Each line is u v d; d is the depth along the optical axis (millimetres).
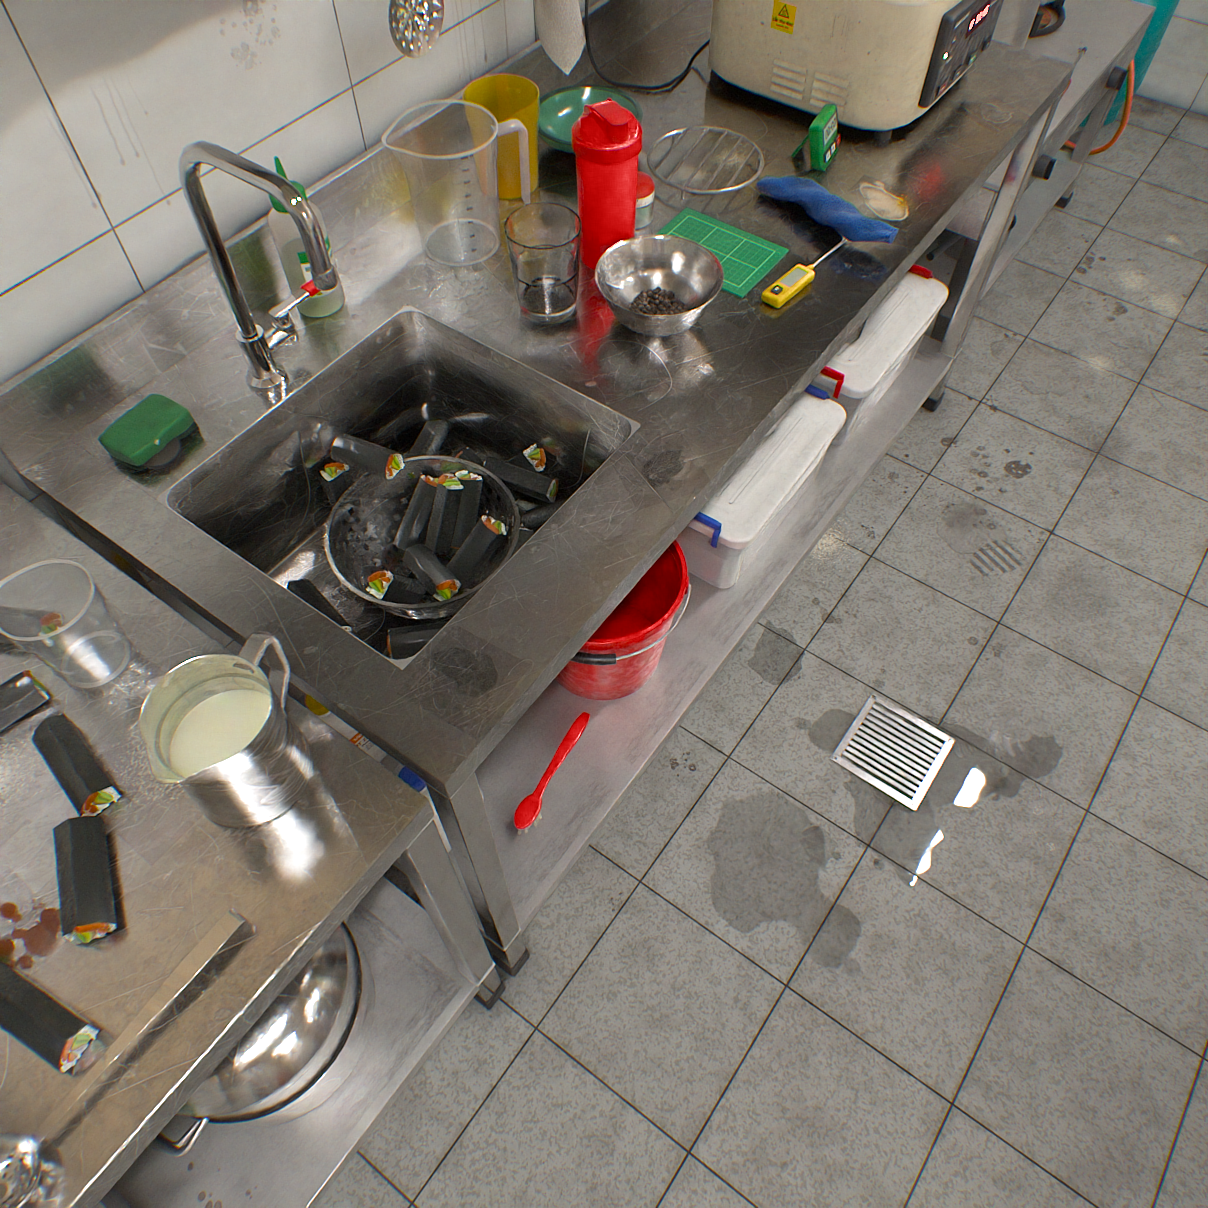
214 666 854
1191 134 3043
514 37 1505
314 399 1251
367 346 1286
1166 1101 1480
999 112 1588
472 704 957
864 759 1806
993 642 1958
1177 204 2827
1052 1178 1422
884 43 1414
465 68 1451
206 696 881
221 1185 1275
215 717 874
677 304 1295
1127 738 1833
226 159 913
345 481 1322
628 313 1205
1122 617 1992
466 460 1370
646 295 1295
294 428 1247
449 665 982
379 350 1310
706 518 1663
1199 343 2476
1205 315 2539
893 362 1920
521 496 1427
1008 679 1908
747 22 1512
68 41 974
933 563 2074
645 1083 1496
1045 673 1916
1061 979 1583
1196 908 1648
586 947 1614
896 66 1438
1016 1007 1558
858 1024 1544
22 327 1083
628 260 1289
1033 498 2178
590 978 1586
